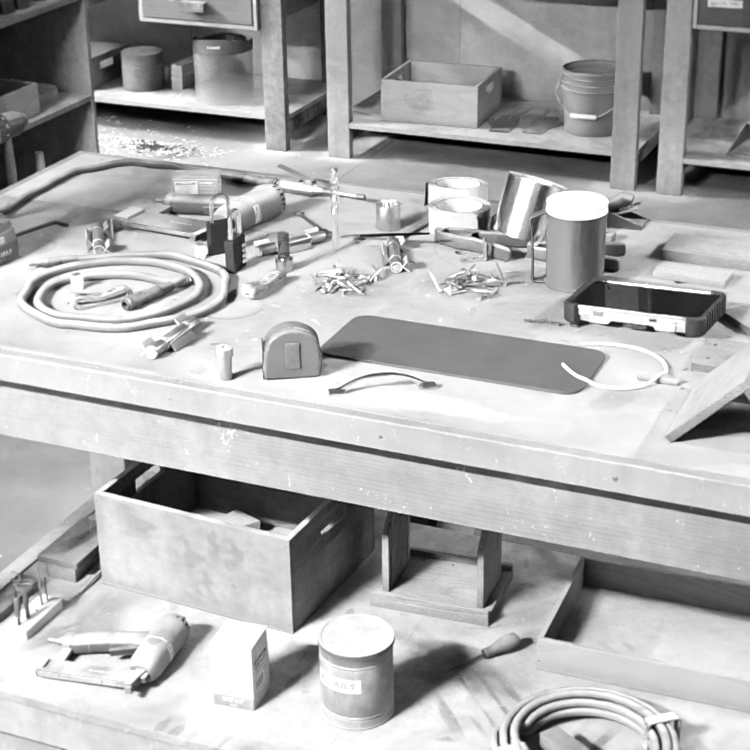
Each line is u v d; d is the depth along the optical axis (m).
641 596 3.078
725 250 2.755
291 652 2.937
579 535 2.266
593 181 5.953
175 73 6.665
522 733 2.677
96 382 2.397
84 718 2.788
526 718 2.678
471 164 6.165
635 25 5.605
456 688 2.830
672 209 5.655
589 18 6.253
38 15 5.303
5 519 3.740
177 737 2.717
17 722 2.885
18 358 2.440
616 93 5.726
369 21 6.621
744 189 5.844
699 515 2.179
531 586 3.127
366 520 3.199
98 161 3.338
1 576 3.223
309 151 6.349
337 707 2.716
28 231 2.938
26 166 5.559
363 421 2.235
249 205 2.911
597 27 6.254
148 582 3.100
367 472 2.367
